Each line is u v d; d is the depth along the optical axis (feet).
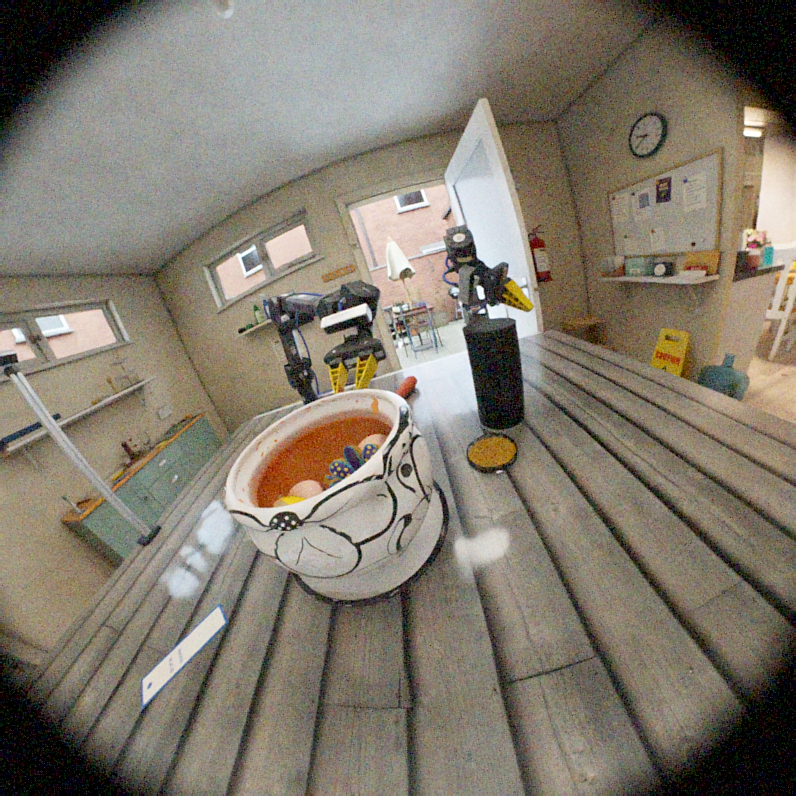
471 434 1.515
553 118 3.724
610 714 0.239
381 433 1.175
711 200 1.834
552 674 0.365
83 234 2.453
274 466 1.021
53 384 2.666
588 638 0.401
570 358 1.943
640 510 0.637
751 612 0.227
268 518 0.493
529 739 0.260
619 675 0.294
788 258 2.052
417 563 0.826
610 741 0.199
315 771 0.269
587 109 2.905
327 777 0.258
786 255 2.070
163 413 5.426
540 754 0.229
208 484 1.909
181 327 6.451
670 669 0.249
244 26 1.076
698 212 2.106
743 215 5.804
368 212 18.884
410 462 0.698
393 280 12.421
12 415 1.910
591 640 0.393
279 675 0.508
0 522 1.436
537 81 2.561
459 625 0.581
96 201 2.101
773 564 0.258
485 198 3.666
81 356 3.261
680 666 0.242
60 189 1.520
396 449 0.622
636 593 0.431
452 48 1.907
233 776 0.244
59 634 1.558
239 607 0.771
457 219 5.771
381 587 0.766
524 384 1.830
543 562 0.668
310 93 2.310
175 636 0.631
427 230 19.694
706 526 0.450
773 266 1.837
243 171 3.598
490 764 0.240
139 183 2.374
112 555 2.693
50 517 2.143
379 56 1.925
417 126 3.879
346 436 1.240
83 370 3.327
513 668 0.414
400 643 0.573
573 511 0.787
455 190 4.772
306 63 1.772
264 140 2.990
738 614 0.243
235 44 1.219
